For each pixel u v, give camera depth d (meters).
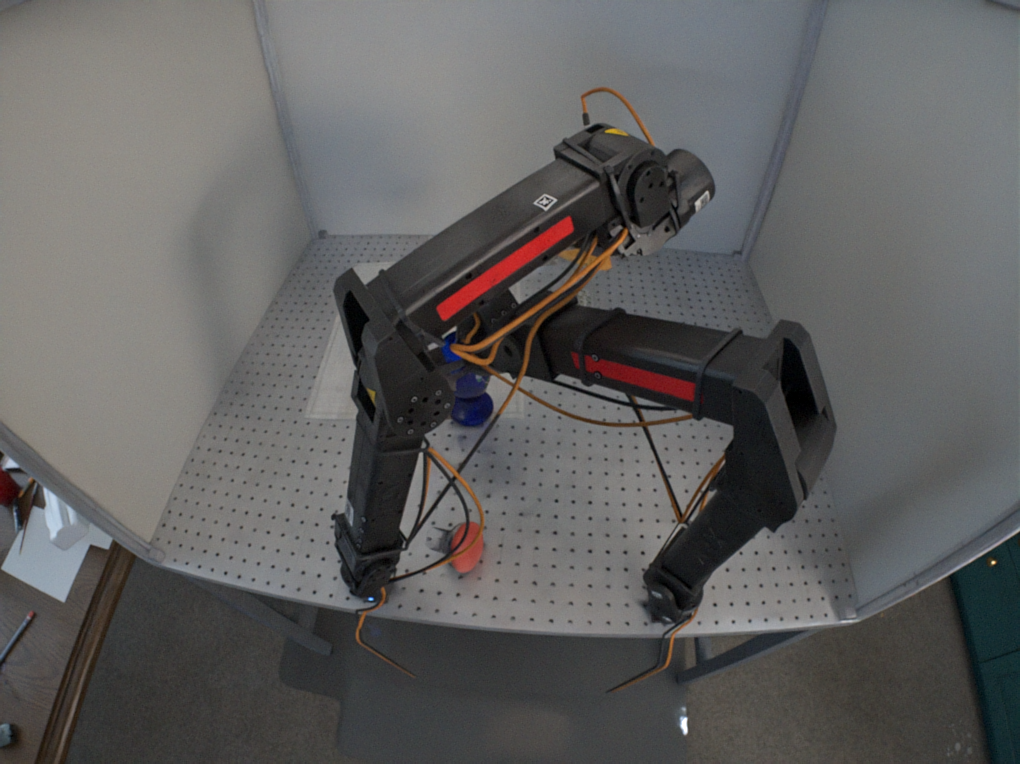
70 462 0.474
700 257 1.113
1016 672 0.885
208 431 0.770
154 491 0.643
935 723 1.016
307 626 1.111
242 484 0.706
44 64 0.345
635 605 0.601
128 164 0.527
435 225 1.134
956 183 0.425
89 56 0.405
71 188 0.436
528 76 0.848
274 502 0.689
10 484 0.703
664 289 1.029
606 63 0.815
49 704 0.483
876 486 0.584
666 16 0.730
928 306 0.494
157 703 1.077
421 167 1.017
